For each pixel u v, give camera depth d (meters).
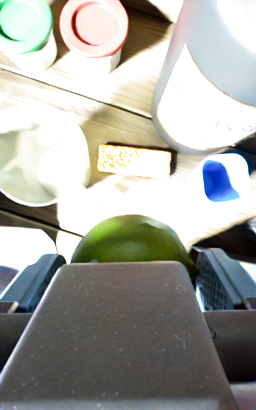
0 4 0.337
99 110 0.413
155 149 0.416
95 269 0.056
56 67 0.411
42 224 0.409
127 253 0.111
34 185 0.407
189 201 0.417
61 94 0.411
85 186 0.411
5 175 0.389
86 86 0.413
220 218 0.418
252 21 0.146
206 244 0.417
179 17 0.214
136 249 0.112
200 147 0.351
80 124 0.412
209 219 0.418
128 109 0.417
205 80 0.206
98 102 0.414
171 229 0.128
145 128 0.416
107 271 0.055
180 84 0.246
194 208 0.417
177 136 0.348
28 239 0.399
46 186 0.408
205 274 0.119
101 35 0.347
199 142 0.330
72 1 0.339
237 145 0.422
